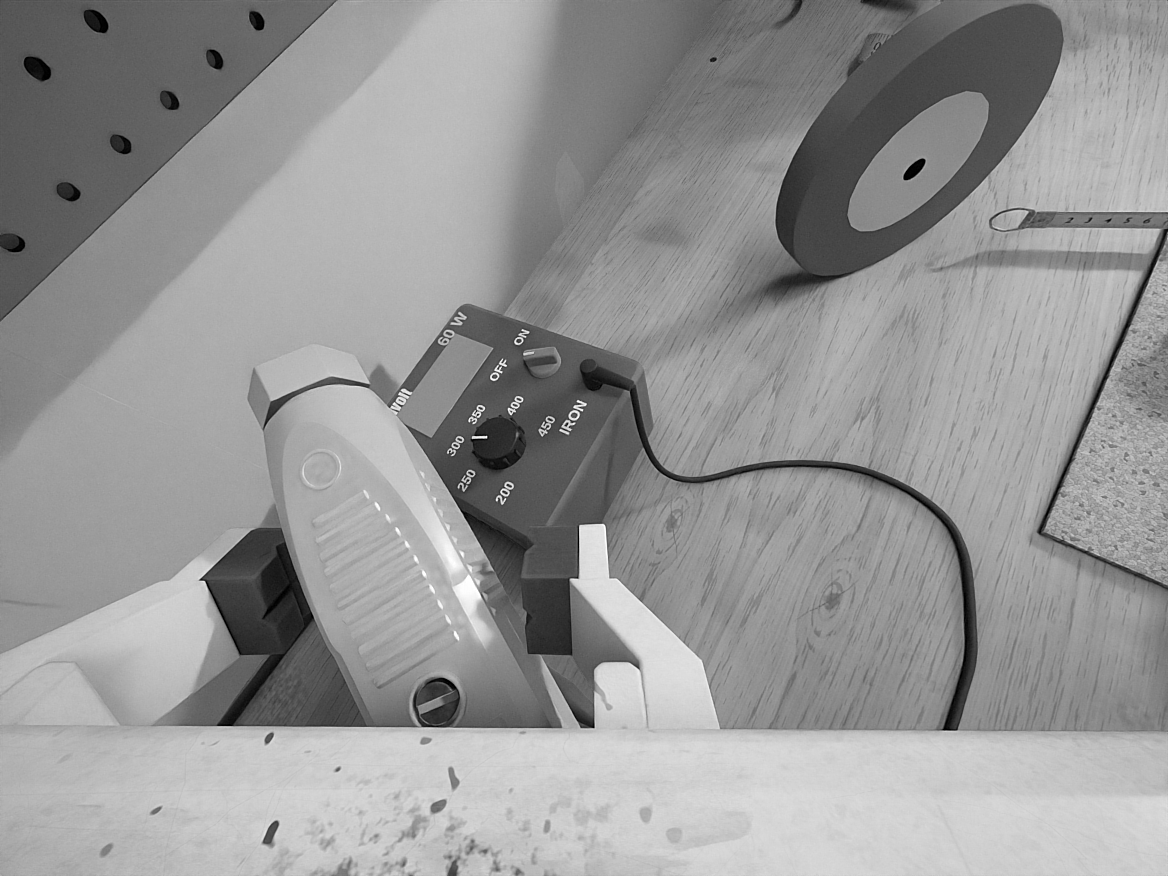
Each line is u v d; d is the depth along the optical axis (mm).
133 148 180
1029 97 264
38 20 151
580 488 251
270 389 87
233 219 237
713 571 285
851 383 313
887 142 256
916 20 225
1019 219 333
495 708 75
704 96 469
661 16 479
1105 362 281
